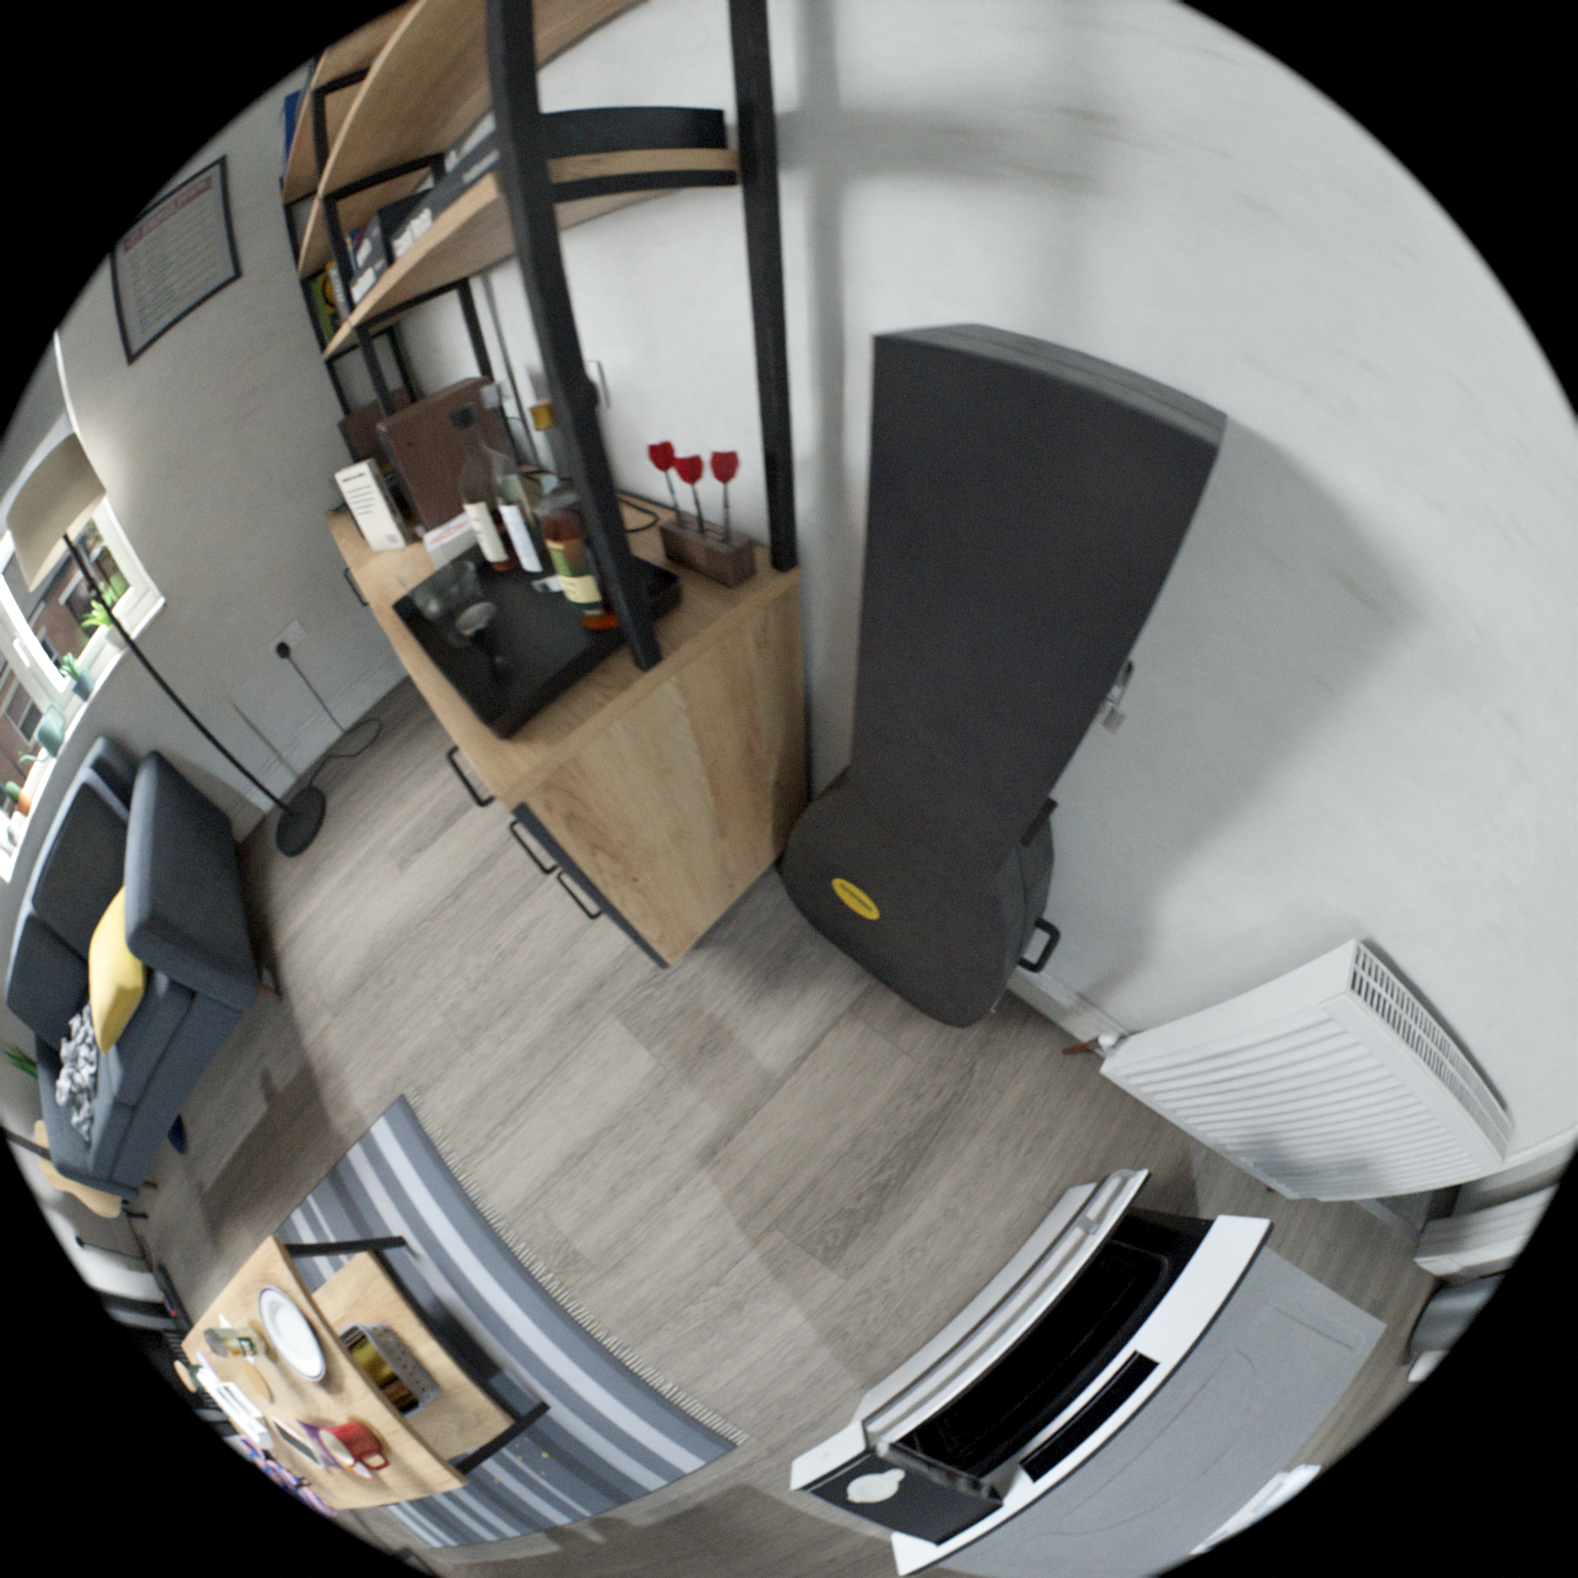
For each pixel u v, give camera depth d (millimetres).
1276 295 128
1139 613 233
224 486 738
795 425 498
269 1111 788
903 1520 140
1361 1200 496
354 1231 657
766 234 290
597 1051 984
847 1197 812
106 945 459
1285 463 209
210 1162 617
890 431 262
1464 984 208
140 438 367
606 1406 507
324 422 917
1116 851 588
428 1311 578
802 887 968
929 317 319
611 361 585
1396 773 247
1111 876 622
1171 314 196
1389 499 154
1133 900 616
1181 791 462
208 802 1055
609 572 426
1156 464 174
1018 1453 213
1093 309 233
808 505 574
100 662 577
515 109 93
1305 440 185
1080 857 646
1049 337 273
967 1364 365
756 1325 659
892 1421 328
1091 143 121
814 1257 744
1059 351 231
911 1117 895
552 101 214
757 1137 887
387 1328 440
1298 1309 185
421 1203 743
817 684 822
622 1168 847
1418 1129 222
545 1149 859
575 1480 339
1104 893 652
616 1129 893
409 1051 954
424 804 1346
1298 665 290
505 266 524
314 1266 553
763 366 406
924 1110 901
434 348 866
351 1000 1010
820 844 763
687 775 687
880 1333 637
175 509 616
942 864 557
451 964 1083
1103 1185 463
